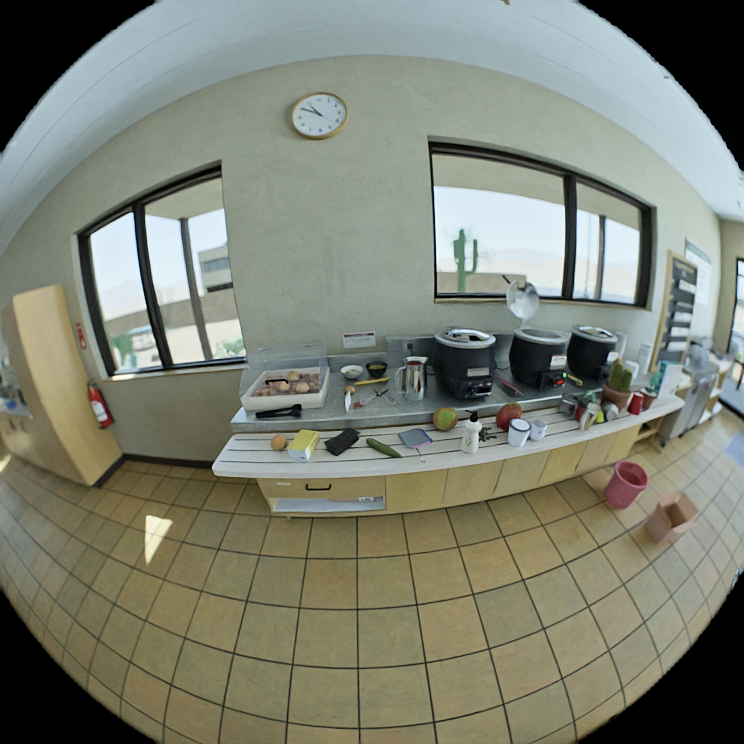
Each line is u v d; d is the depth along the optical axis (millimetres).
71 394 1337
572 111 857
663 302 1022
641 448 1554
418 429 1026
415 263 1358
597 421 887
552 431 918
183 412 1708
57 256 1081
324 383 1249
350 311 1460
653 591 498
